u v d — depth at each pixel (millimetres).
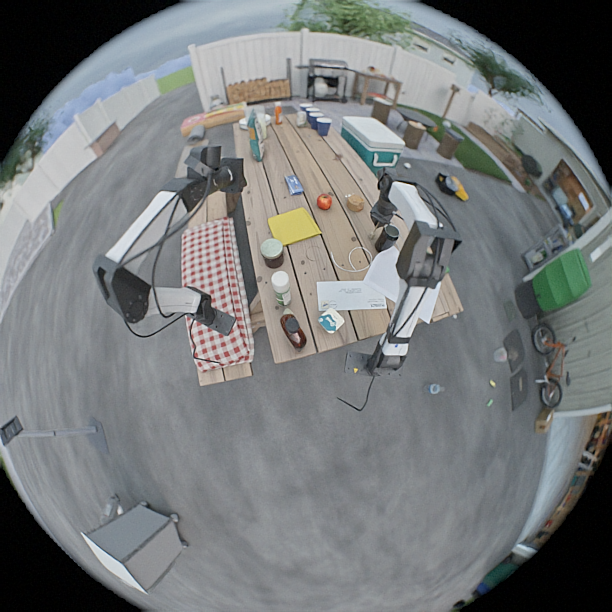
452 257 1628
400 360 502
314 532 977
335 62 1761
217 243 1102
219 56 1423
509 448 1060
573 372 769
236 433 1221
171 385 1298
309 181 872
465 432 1179
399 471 1126
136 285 289
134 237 267
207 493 1063
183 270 1061
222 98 2508
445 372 1332
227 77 2018
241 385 1316
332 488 1106
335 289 709
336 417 1261
